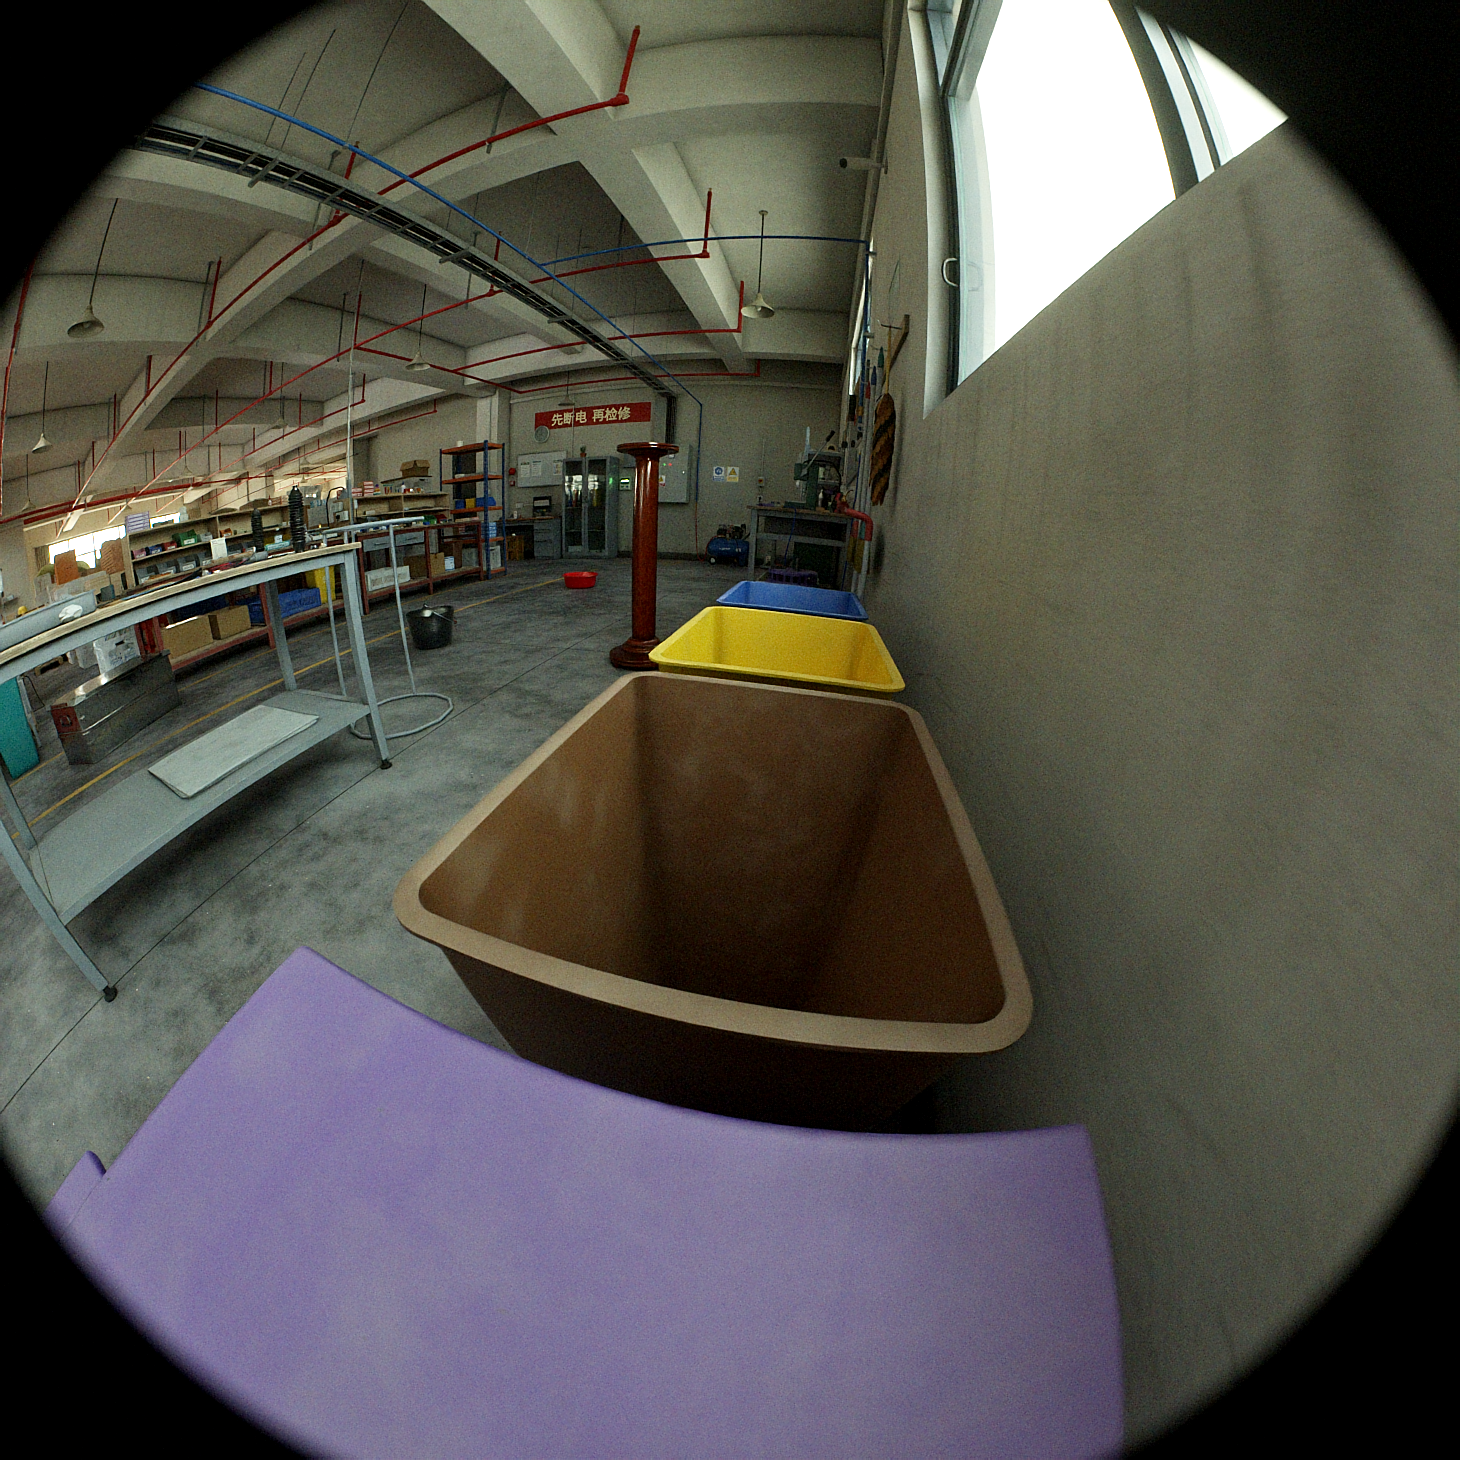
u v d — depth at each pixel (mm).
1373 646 74
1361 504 67
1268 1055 93
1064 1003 292
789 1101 223
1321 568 102
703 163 1949
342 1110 92
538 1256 70
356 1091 100
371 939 757
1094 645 341
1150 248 145
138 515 1485
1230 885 159
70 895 323
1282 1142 58
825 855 572
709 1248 79
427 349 4790
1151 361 202
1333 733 100
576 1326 54
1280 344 81
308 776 1245
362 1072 107
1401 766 59
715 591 4743
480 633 2938
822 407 6308
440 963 747
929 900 302
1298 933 102
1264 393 108
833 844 564
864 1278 68
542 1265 68
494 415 6815
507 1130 104
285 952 661
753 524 2783
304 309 2685
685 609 3794
